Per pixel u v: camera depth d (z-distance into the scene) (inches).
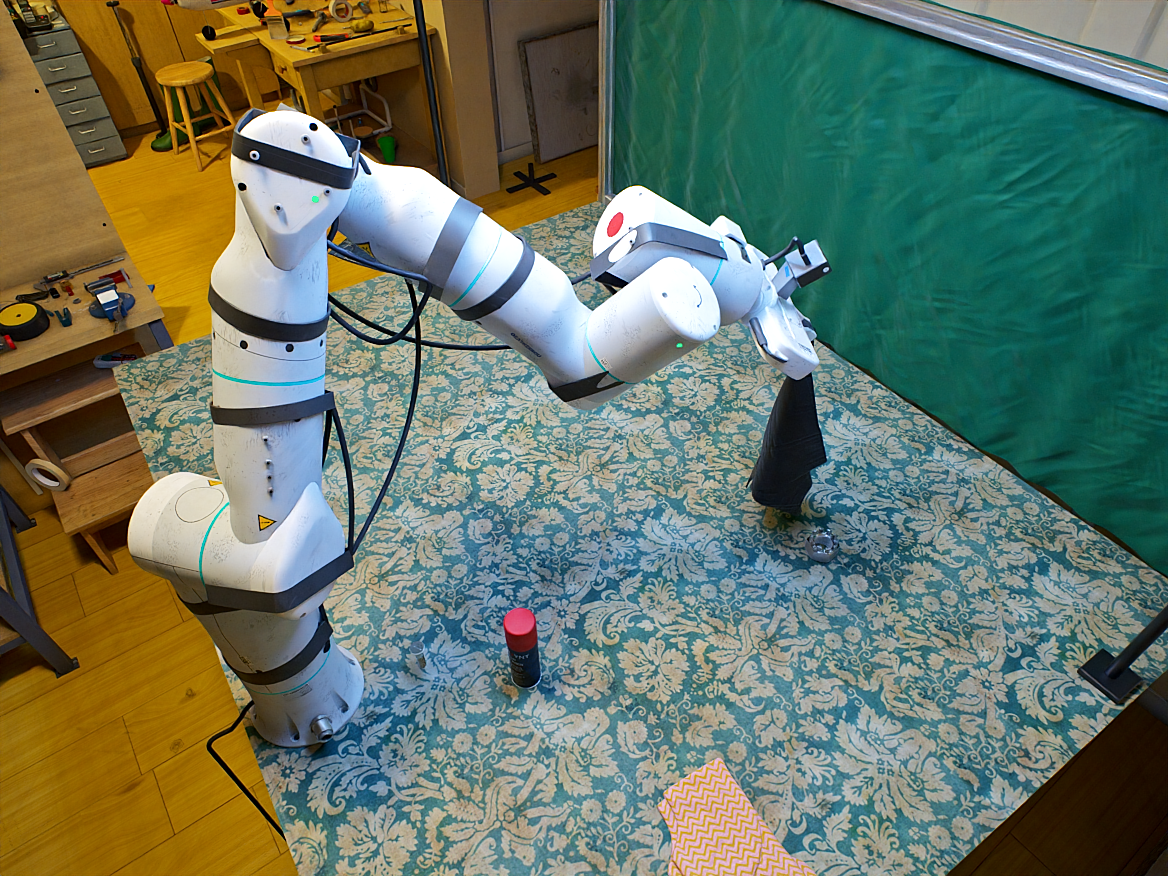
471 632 46.21
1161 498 46.60
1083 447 49.70
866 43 50.65
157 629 86.55
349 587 48.67
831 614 46.55
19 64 72.43
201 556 30.81
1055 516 51.48
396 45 133.71
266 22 129.46
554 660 44.78
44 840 71.06
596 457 56.23
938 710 42.17
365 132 154.19
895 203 53.47
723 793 38.98
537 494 53.83
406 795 39.58
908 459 55.43
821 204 59.41
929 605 46.85
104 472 90.26
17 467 93.89
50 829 71.72
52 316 78.50
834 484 53.90
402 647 45.59
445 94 142.70
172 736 77.75
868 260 57.43
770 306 37.30
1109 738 75.62
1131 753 74.55
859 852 37.24
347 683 42.53
